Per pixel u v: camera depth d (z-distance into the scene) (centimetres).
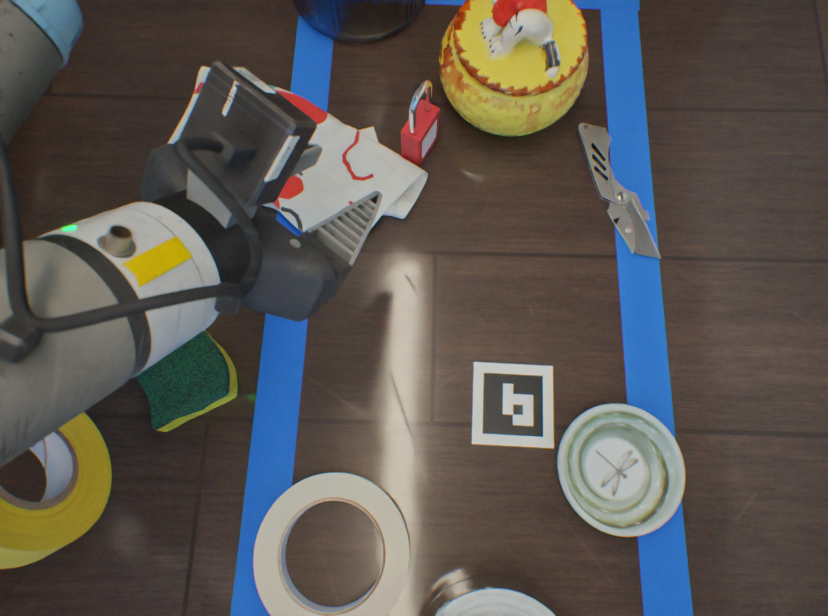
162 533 45.1
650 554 44.6
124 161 53.3
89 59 56.1
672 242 51.2
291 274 28.3
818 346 48.8
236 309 25.4
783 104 54.7
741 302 49.8
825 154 53.3
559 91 47.4
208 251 24.6
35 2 22.6
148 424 47.3
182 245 23.6
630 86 55.2
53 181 52.8
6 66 22.3
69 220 51.8
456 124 54.2
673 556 44.6
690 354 48.6
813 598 43.9
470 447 46.7
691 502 45.6
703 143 53.7
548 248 51.1
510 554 44.7
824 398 47.7
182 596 44.0
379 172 51.5
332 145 53.3
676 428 47.1
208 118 23.7
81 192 52.5
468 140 53.8
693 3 57.6
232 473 46.3
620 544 44.8
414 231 51.5
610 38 56.6
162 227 23.5
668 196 52.3
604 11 57.4
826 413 47.4
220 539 45.0
